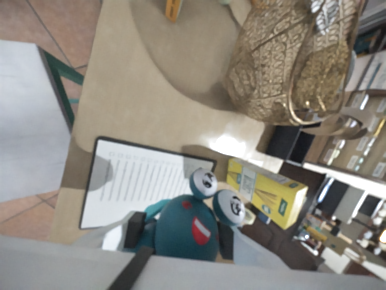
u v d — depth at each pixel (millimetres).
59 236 193
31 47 203
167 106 211
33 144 238
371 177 915
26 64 206
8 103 209
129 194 221
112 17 150
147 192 236
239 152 331
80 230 205
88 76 156
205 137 266
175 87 208
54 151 255
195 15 191
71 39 702
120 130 190
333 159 1065
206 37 207
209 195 74
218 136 282
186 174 266
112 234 60
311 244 1041
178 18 182
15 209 801
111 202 211
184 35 192
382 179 927
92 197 195
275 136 366
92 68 156
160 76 193
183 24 187
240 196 395
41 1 617
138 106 192
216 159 300
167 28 179
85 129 170
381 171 882
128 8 155
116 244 62
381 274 1423
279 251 1105
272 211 208
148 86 190
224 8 207
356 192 905
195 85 223
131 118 192
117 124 186
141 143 210
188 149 255
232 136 302
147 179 229
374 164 919
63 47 697
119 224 65
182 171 259
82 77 346
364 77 1665
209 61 222
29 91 216
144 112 198
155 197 248
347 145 1012
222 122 275
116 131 188
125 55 167
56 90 237
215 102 252
